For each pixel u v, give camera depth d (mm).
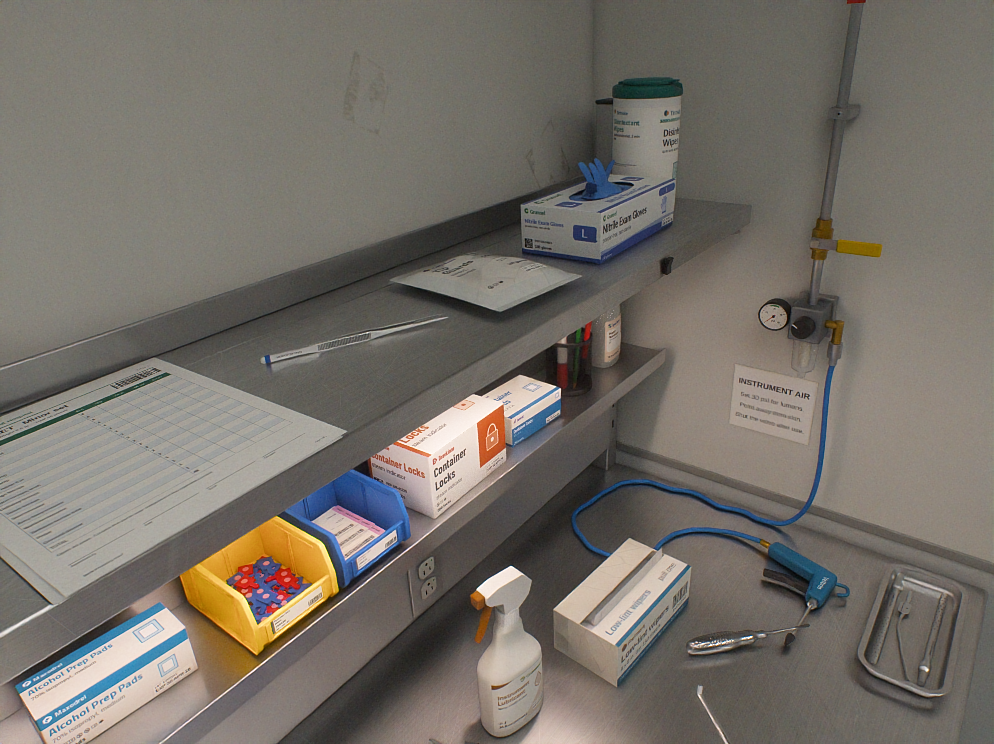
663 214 1059
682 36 1185
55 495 493
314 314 808
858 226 1124
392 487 941
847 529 1323
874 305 1152
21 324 651
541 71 1184
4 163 612
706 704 1001
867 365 1194
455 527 918
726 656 1079
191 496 483
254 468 512
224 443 546
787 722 973
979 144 991
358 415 583
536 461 1048
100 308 704
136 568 435
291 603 735
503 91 1118
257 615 750
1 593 409
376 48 901
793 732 959
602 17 1258
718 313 1327
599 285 849
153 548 442
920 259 1087
